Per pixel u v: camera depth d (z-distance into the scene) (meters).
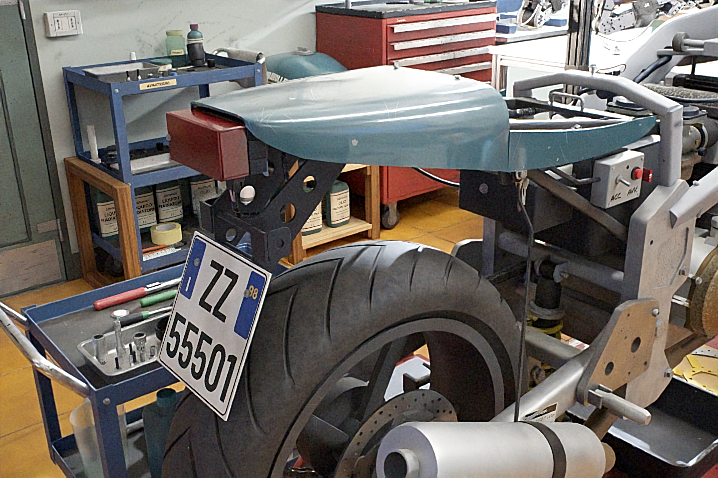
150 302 1.721
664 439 1.721
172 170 2.705
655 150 1.286
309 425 1.078
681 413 1.781
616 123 1.154
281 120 0.823
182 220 3.196
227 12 3.179
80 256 3.032
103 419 1.361
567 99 2.803
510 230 1.379
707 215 1.493
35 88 2.789
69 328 1.635
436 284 1.055
